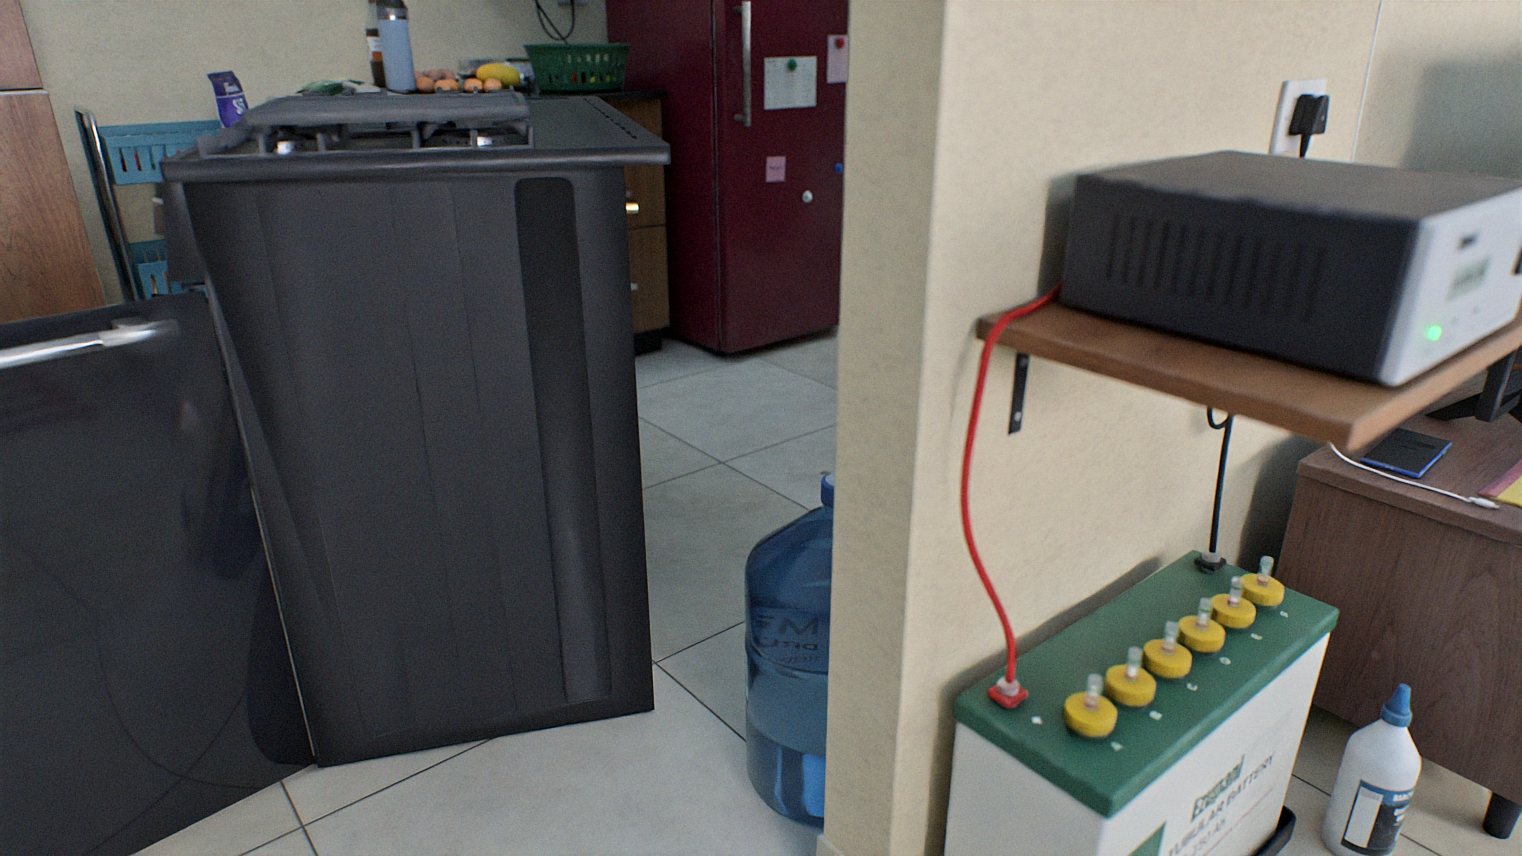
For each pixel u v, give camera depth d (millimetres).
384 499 1337
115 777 1259
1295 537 1423
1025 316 920
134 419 1159
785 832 1364
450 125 1290
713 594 1928
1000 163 873
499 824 1378
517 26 3130
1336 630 1410
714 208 3043
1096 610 1196
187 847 1341
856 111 877
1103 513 1208
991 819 1050
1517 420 1435
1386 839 1279
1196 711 1021
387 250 1215
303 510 1313
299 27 2740
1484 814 1394
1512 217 780
